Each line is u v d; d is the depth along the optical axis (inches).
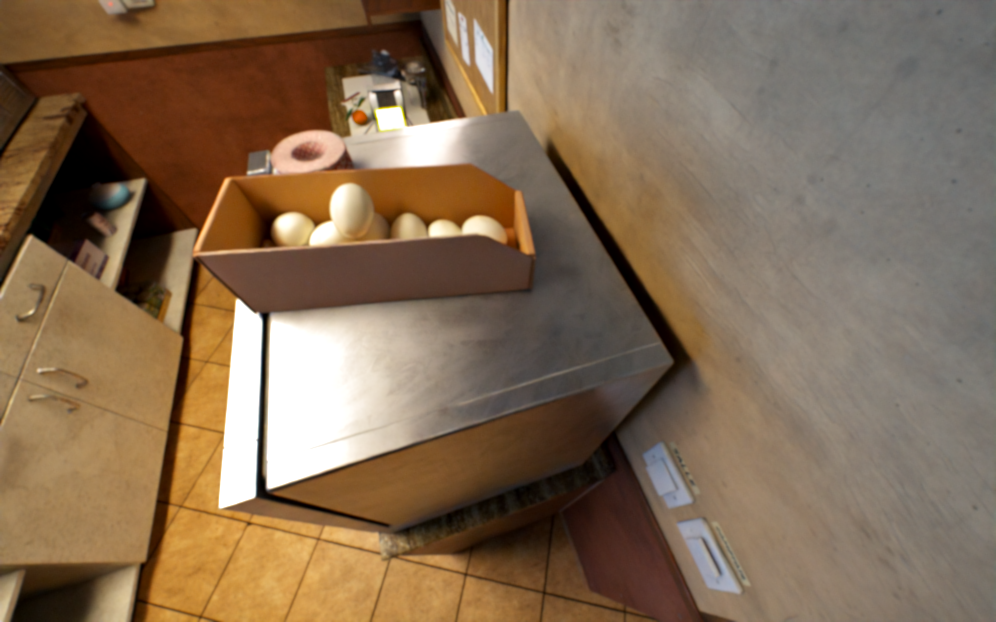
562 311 16.67
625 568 35.74
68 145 60.96
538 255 18.45
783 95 10.63
